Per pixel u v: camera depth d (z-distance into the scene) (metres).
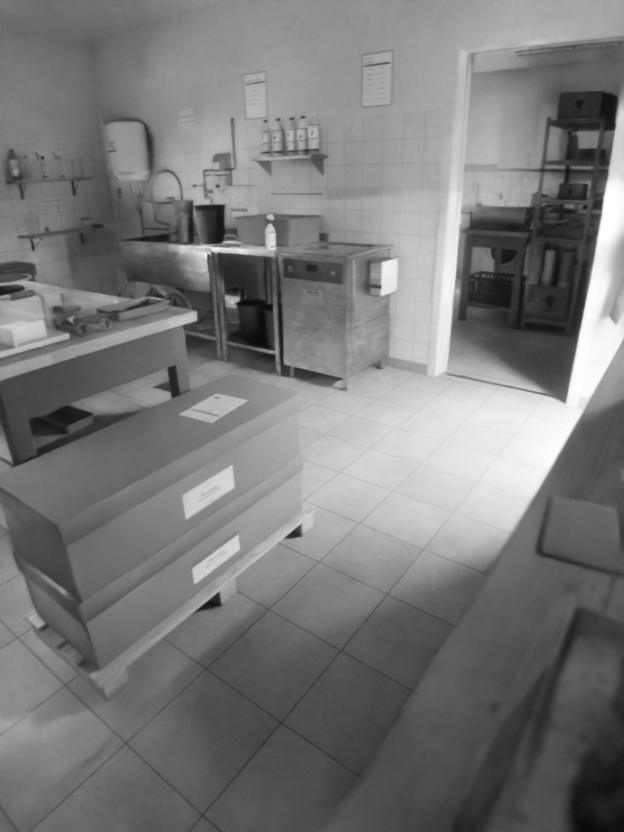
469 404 3.317
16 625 1.729
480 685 0.514
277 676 1.544
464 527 2.178
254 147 3.998
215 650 1.634
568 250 4.553
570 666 0.526
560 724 0.469
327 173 3.706
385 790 0.425
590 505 0.786
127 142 4.407
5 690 1.498
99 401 2.322
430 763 0.445
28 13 3.663
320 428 3.053
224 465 1.705
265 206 4.138
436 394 3.476
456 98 3.019
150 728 1.394
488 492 2.409
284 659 1.599
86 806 1.205
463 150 3.235
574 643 0.553
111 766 1.297
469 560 1.991
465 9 2.814
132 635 1.541
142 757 1.319
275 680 1.531
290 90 3.643
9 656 1.612
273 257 3.478
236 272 4.580
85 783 1.256
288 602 1.818
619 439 0.979
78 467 1.486
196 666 1.580
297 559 2.022
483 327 4.927
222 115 4.072
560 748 0.448
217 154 4.101
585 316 3.023
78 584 1.333
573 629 0.564
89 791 1.238
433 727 0.476
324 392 3.548
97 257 5.282
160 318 1.892
